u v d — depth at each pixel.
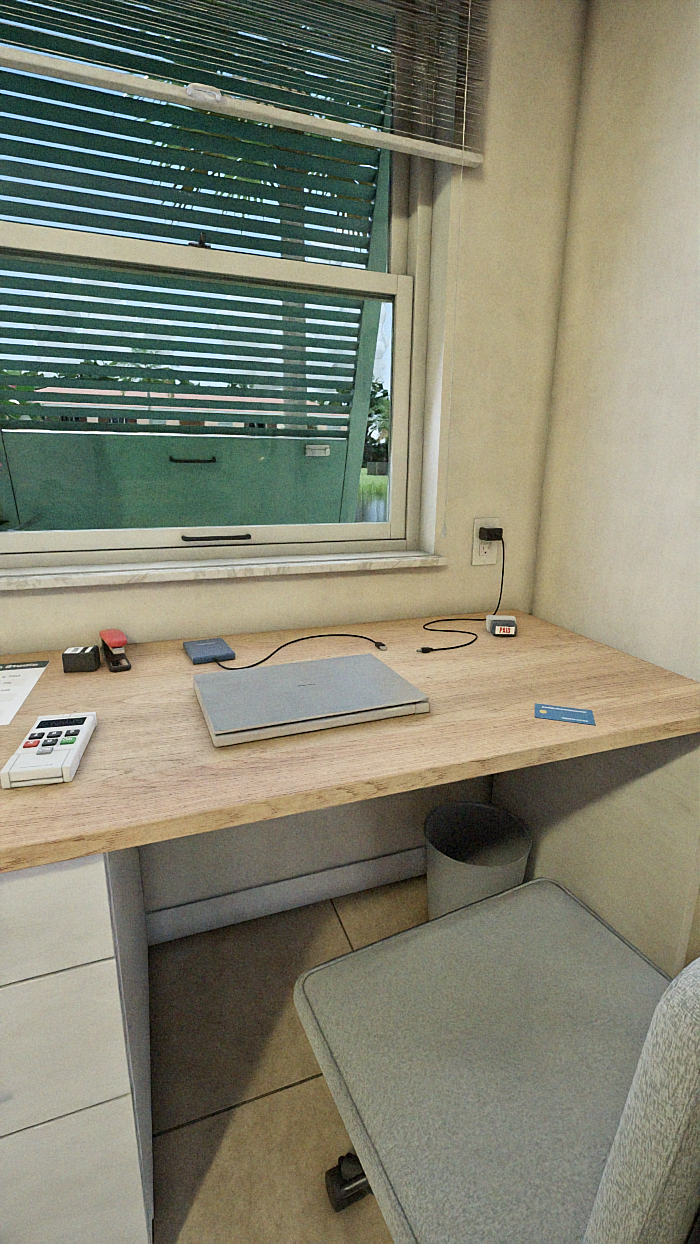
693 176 1.005
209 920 1.398
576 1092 0.617
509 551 1.454
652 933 1.110
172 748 0.754
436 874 1.310
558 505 1.395
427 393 1.349
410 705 0.858
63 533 1.169
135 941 0.964
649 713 0.880
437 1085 0.616
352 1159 0.880
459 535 1.392
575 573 1.358
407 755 0.744
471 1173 0.544
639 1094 0.278
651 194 1.087
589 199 1.230
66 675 1.001
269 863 1.429
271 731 0.778
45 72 0.900
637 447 1.162
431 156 1.132
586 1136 0.573
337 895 1.517
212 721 0.775
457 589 1.428
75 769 0.689
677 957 1.062
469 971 0.762
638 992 0.738
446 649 1.167
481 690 0.960
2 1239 0.693
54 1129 0.681
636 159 1.112
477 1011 0.707
